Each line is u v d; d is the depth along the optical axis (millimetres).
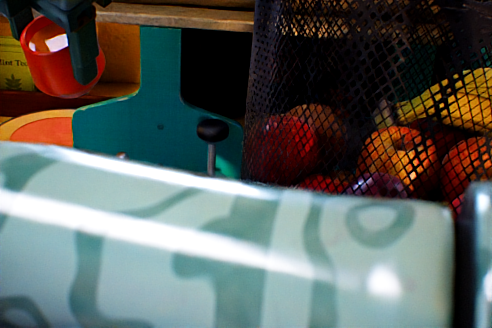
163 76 883
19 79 1202
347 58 552
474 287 225
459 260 236
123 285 252
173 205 259
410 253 232
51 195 266
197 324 245
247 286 240
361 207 254
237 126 910
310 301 233
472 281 230
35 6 574
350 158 824
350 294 231
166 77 883
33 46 659
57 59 636
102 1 581
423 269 228
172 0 875
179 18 848
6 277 264
